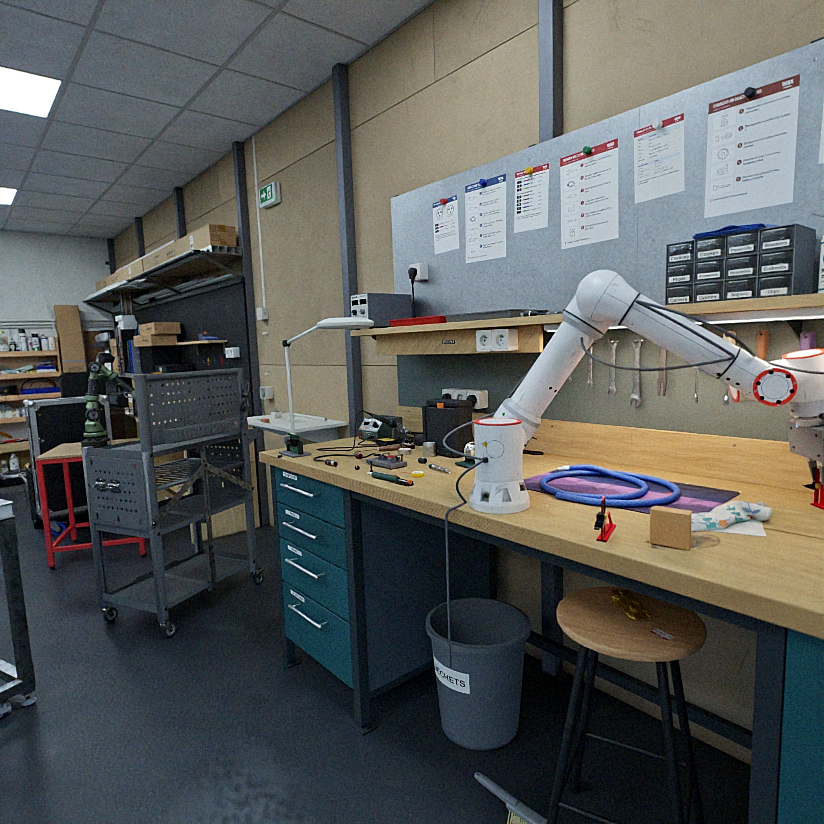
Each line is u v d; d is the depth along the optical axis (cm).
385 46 262.2
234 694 213.8
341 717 198.3
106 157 406.5
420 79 246.7
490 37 215.0
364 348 301.4
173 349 508.6
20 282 634.7
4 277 625.1
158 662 237.9
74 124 346.3
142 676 228.0
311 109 316.3
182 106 327.1
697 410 161.3
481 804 158.7
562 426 195.6
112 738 191.6
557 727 189.2
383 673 195.9
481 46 218.8
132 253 627.3
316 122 313.8
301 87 308.6
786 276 131.1
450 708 180.9
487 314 188.7
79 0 226.7
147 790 168.1
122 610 287.8
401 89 256.9
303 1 232.6
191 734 192.2
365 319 188.7
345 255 295.3
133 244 620.4
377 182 277.6
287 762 177.6
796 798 88.2
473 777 168.7
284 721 197.2
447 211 229.8
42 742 190.8
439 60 236.7
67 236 660.3
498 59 213.2
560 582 214.9
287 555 221.2
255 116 344.5
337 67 283.0
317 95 310.1
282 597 229.1
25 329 641.0
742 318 129.5
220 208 428.0
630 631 124.9
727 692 172.4
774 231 126.7
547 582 214.5
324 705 205.3
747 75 142.8
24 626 207.7
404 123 257.8
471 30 221.8
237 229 408.6
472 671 173.4
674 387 165.7
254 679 223.1
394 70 259.2
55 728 197.8
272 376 390.3
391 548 194.0
